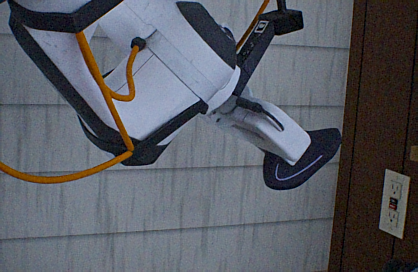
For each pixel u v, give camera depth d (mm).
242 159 1462
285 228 1533
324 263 1593
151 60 784
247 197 1481
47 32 639
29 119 1270
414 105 1350
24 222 1297
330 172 1557
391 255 1410
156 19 804
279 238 1531
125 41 856
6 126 1255
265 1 985
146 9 816
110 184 1354
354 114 1513
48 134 1289
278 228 1526
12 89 1248
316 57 1493
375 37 1448
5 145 1260
